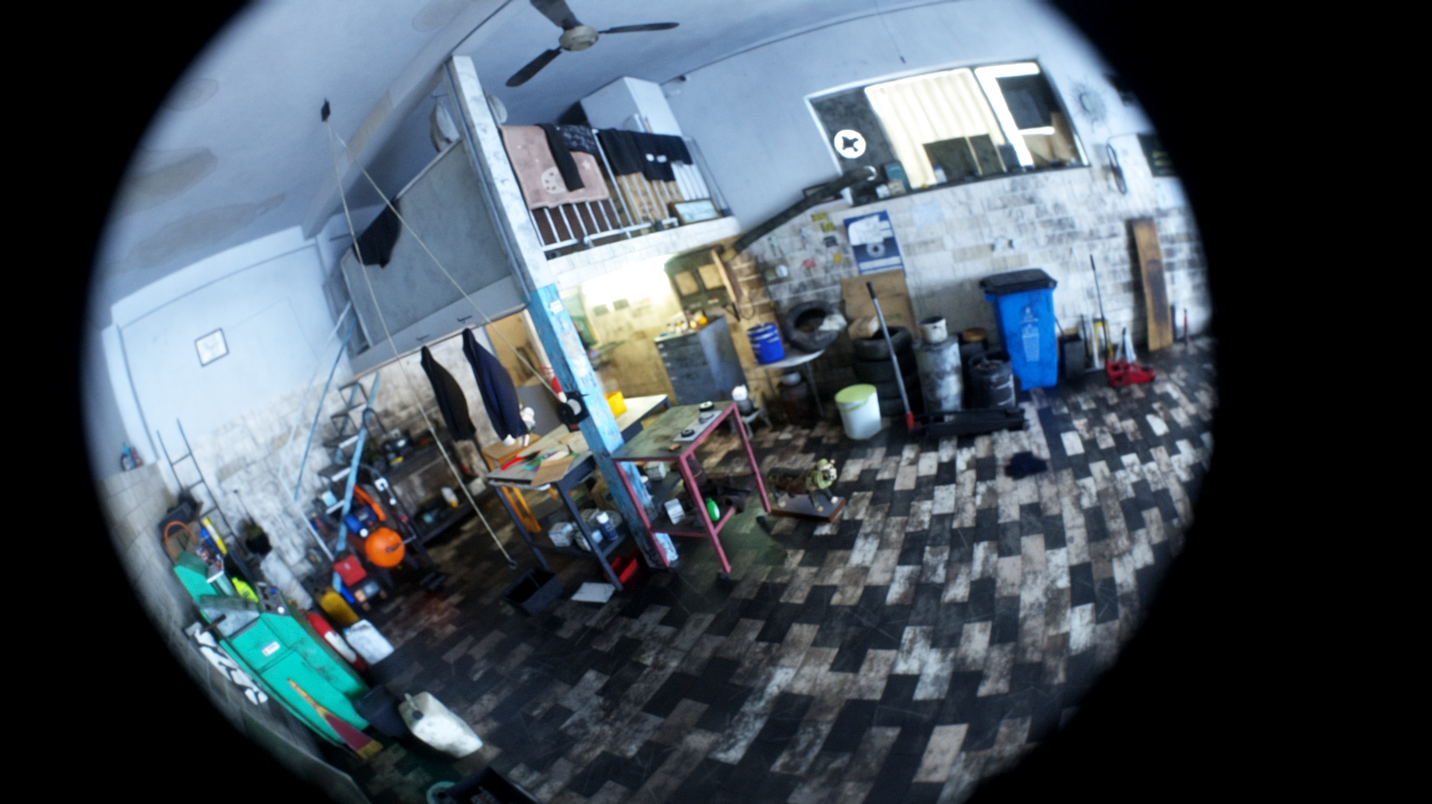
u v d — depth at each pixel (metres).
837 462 3.326
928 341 3.178
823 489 2.693
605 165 3.211
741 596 2.309
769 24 2.991
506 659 2.229
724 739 1.353
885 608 1.787
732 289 4.509
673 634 2.166
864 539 2.371
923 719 1.043
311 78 1.610
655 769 1.255
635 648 2.129
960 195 3.133
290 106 1.747
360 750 1.284
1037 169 2.572
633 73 3.669
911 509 2.429
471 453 5.376
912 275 3.705
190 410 2.698
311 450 3.796
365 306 3.588
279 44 1.099
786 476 2.848
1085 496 1.621
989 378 2.799
